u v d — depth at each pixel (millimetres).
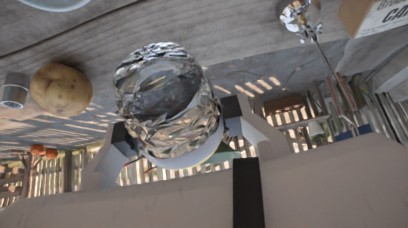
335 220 59
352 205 60
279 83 2138
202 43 271
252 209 64
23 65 232
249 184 72
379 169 64
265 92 2292
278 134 92
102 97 1813
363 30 212
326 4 225
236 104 109
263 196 70
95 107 1965
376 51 1755
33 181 3177
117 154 115
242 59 1652
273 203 67
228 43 278
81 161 3192
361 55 1794
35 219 80
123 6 199
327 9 233
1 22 176
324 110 2048
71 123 2197
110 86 324
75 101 234
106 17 201
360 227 56
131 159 2921
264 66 1794
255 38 276
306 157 75
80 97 240
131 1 189
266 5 221
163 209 74
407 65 1783
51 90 211
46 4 150
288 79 2082
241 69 1789
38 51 217
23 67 236
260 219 61
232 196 72
